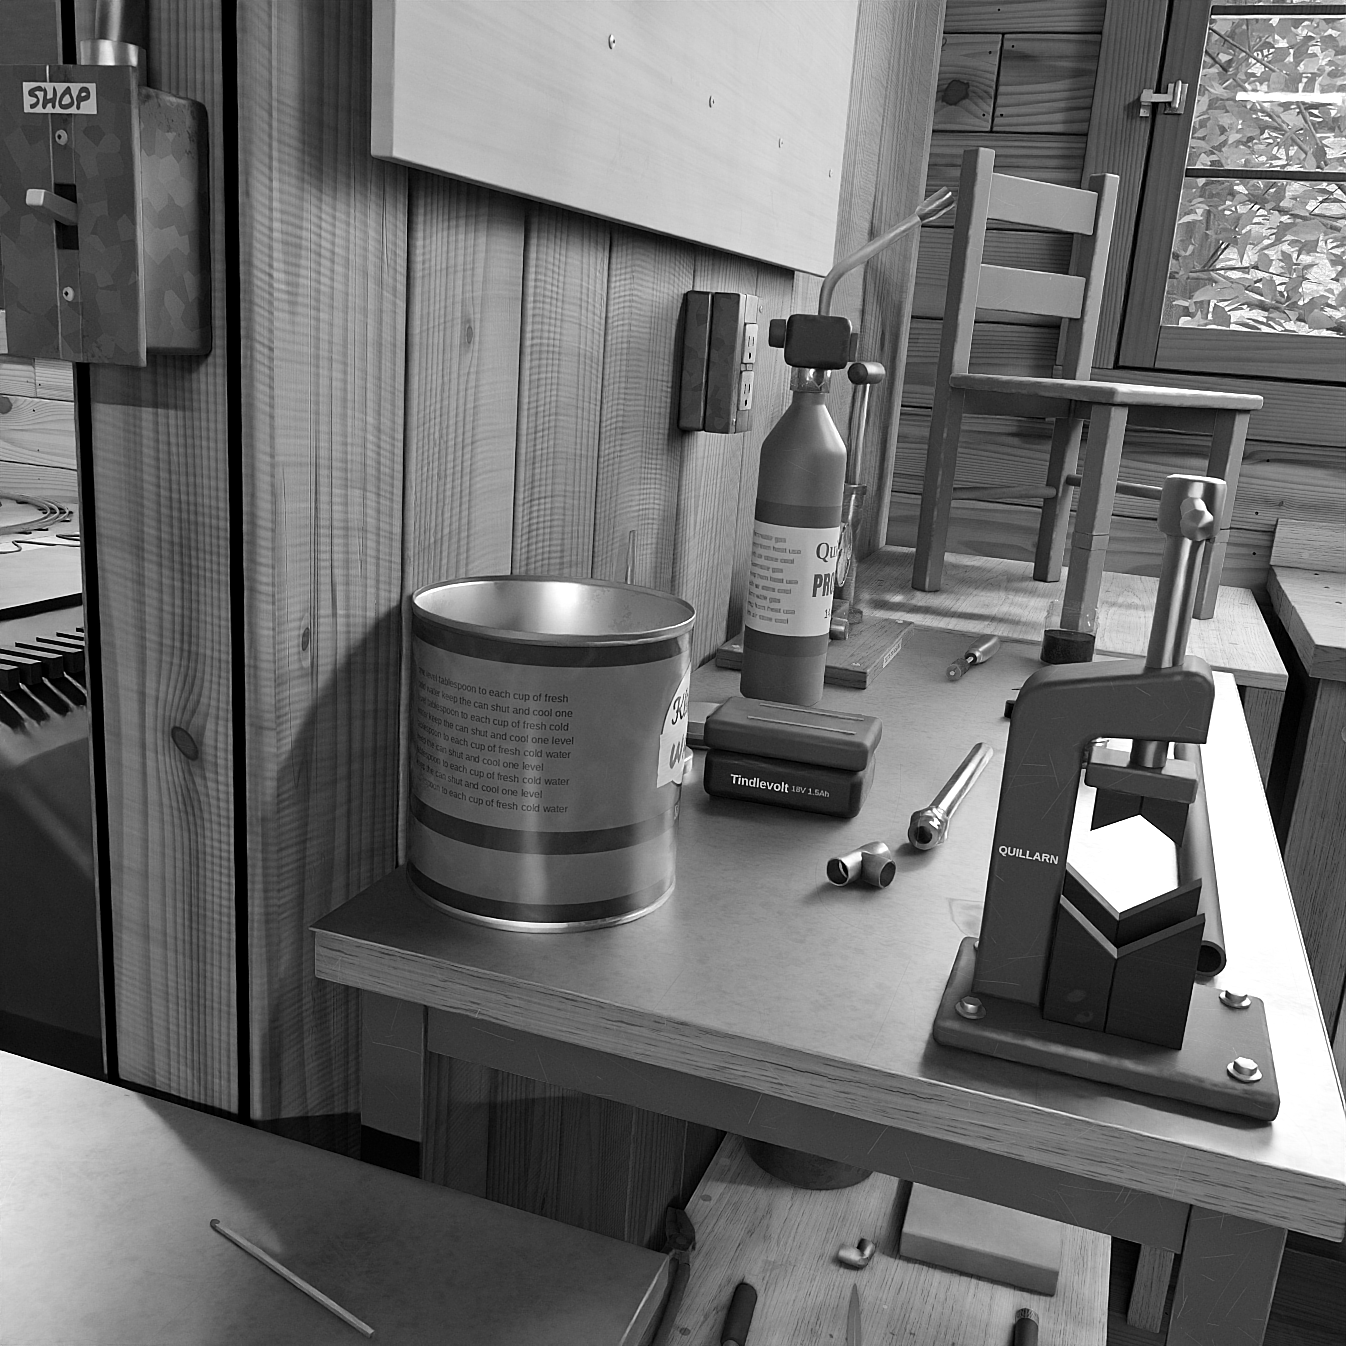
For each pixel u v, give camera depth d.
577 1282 0.554
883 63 1.624
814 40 1.203
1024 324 2.016
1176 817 0.586
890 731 1.102
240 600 0.600
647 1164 1.366
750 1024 0.615
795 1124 0.635
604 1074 0.666
